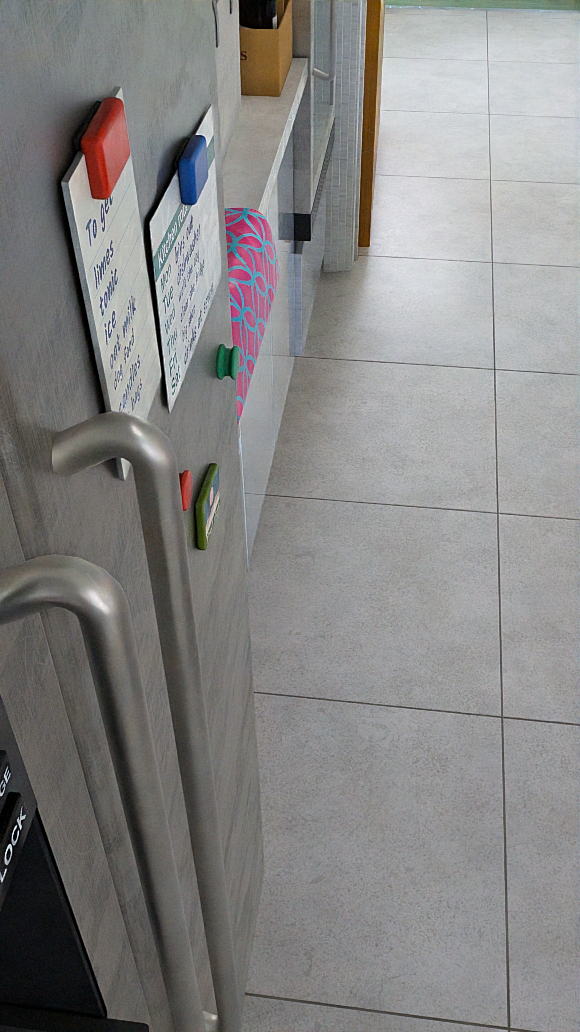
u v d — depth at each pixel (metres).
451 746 2.022
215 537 1.005
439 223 3.566
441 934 1.750
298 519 2.498
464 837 1.880
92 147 0.505
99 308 0.554
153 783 0.534
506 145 4.015
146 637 0.751
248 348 1.560
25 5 0.437
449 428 2.745
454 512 2.508
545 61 4.651
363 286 3.273
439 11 5.164
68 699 0.598
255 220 1.705
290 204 2.418
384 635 2.230
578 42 4.819
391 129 4.140
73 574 0.430
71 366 0.534
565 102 4.311
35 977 0.688
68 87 0.497
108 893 0.701
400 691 2.121
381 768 1.989
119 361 0.600
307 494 2.563
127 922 0.795
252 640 2.225
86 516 0.581
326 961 1.720
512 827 1.894
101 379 0.577
